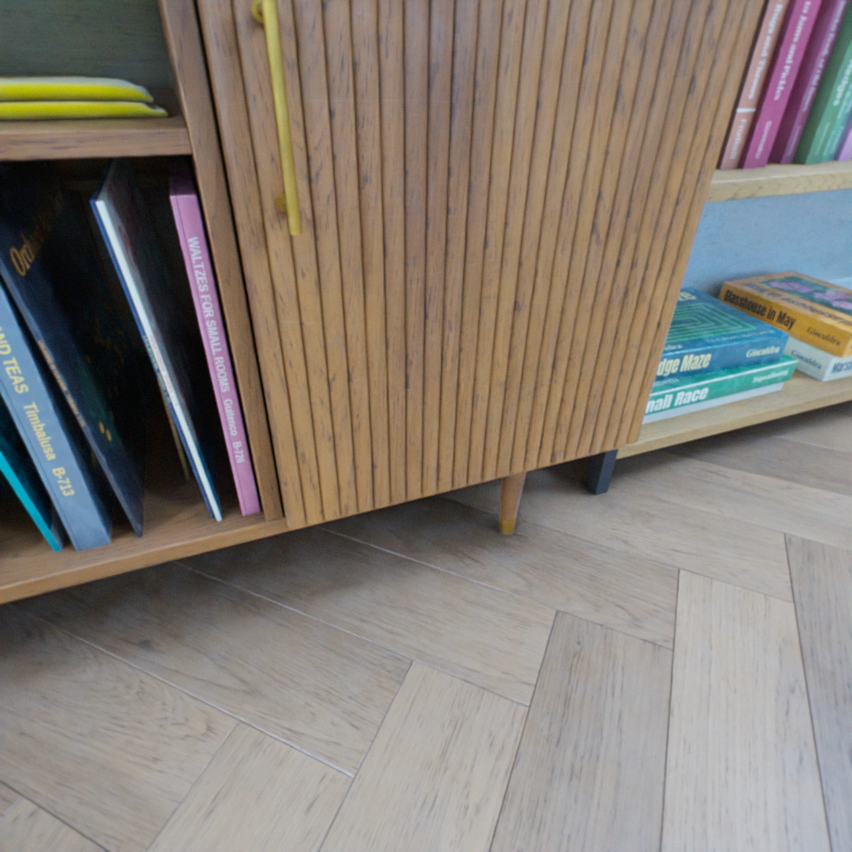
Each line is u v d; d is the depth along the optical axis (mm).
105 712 603
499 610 716
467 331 517
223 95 355
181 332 687
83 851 500
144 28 680
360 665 650
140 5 668
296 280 437
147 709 606
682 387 898
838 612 721
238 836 510
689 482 935
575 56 421
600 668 651
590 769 560
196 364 771
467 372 542
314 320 456
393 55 377
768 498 903
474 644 675
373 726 592
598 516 863
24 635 680
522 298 520
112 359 633
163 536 558
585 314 557
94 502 524
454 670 646
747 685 636
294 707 609
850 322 1021
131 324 852
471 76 403
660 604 727
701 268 1238
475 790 543
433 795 539
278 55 326
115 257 420
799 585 757
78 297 565
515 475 759
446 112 409
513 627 696
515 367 560
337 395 502
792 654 670
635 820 524
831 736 591
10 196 450
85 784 545
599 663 656
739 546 815
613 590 745
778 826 522
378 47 375
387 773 555
